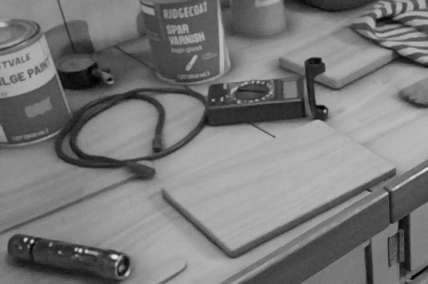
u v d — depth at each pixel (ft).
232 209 2.507
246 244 2.368
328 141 2.844
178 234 2.469
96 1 3.564
